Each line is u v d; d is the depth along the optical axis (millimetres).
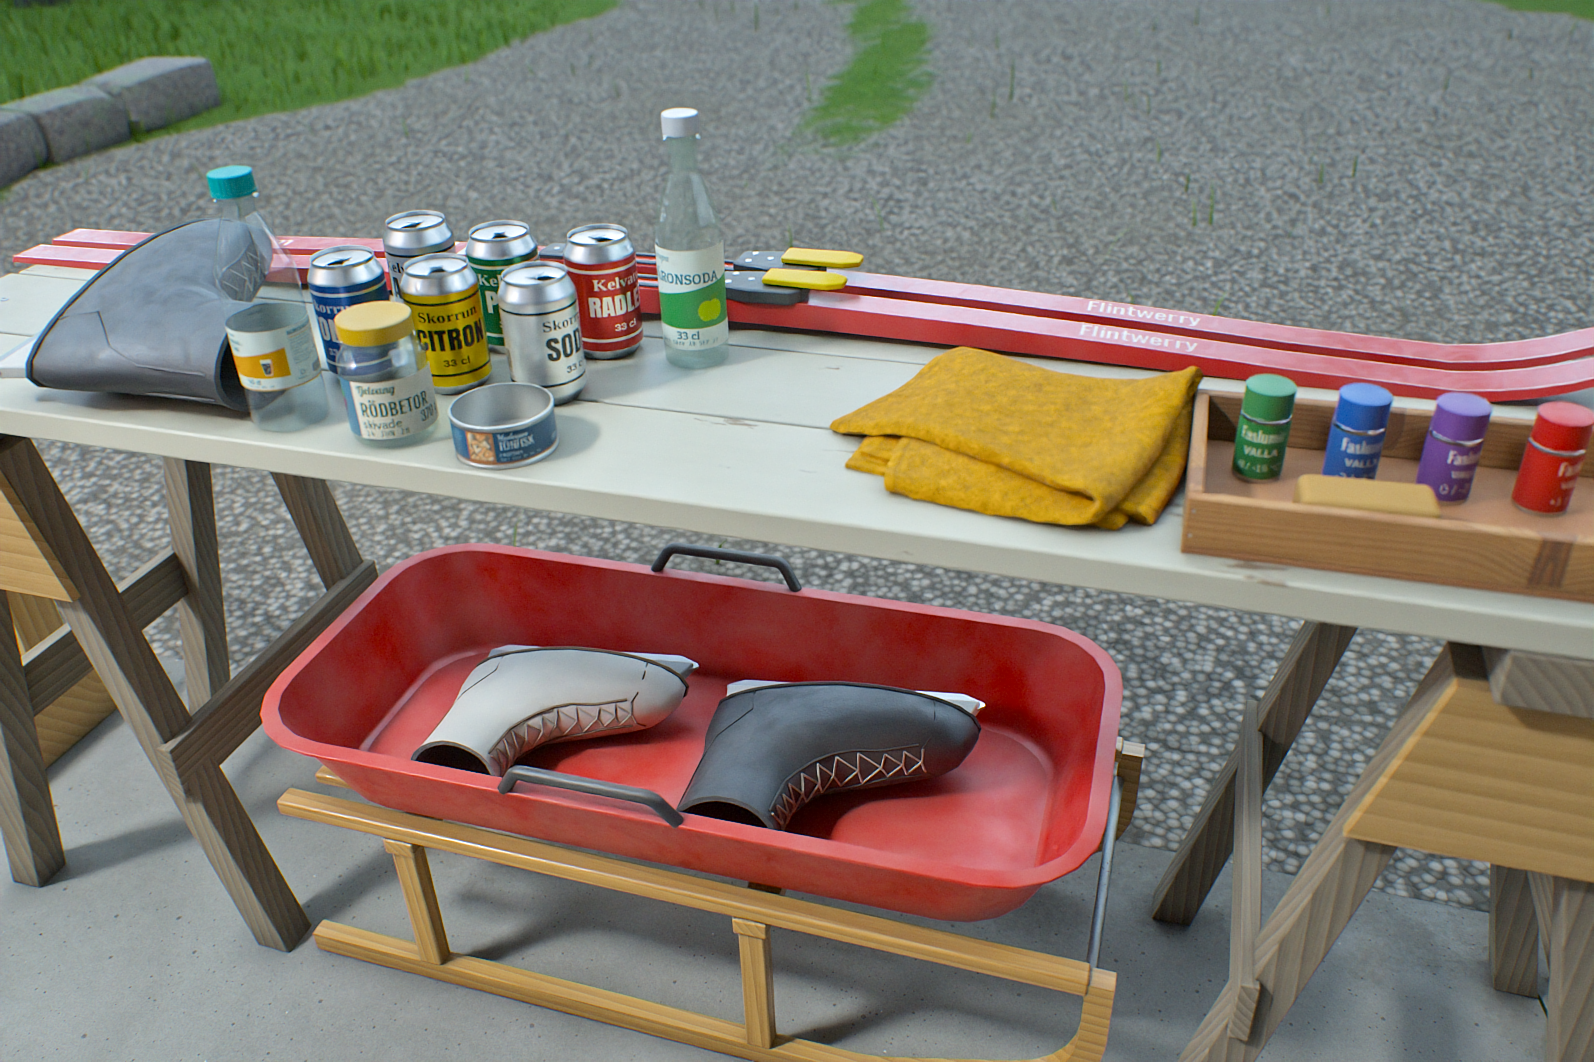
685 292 1145
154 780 1812
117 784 1808
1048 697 1441
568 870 1320
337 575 1671
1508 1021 1415
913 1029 1428
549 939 1551
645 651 1585
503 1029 1443
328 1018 1463
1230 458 1005
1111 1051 1397
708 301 1154
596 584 1584
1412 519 846
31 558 1283
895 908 1243
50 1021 1469
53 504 1296
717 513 979
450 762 1431
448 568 1617
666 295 1156
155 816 1750
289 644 1562
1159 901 1540
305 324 1076
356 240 1456
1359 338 1176
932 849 1319
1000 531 933
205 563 1761
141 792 1792
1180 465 973
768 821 1266
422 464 1046
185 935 1572
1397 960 1489
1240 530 879
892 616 1486
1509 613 831
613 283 1169
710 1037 1398
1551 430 889
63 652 1584
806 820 1359
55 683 1579
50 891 1639
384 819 1384
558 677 1434
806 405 1118
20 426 1165
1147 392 1009
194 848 1697
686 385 1160
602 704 1423
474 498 1045
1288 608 875
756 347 1232
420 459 1053
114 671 1359
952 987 1475
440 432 1094
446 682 1578
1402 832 959
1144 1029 1420
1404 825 955
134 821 1743
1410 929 1526
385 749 1475
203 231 1248
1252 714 1391
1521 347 1133
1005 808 1366
